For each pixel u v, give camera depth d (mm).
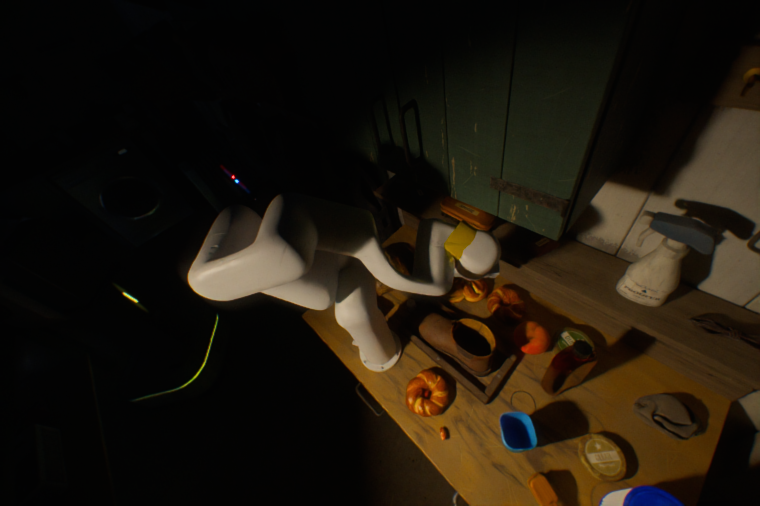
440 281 504
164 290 2491
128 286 1419
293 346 1906
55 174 2379
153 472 1588
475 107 394
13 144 2542
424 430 728
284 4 545
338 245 474
